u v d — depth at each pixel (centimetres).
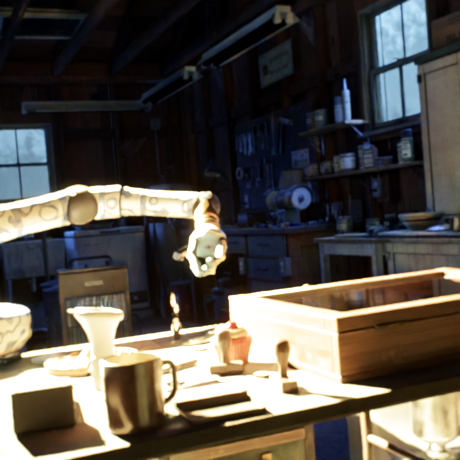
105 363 91.2
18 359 148.3
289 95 588.8
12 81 734.3
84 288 404.4
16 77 736.0
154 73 802.4
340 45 520.5
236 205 705.2
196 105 800.8
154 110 804.3
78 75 768.3
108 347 109.5
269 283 506.2
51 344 461.4
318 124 511.9
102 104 679.4
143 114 799.1
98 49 754.4
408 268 356.4
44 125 749.3
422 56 373.8
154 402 91.2
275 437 217.3
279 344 106.4
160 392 92.3
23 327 163.3
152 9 707.8
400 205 470.7
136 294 714.2
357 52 485.7
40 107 654.3
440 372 110.3
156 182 804.6
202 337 151.2
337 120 498.4
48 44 726.9
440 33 363.9
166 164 809.5
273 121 601.7
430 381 105.3
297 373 117.1
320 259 456.7
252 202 654.1
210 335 152.3
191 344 148.6
